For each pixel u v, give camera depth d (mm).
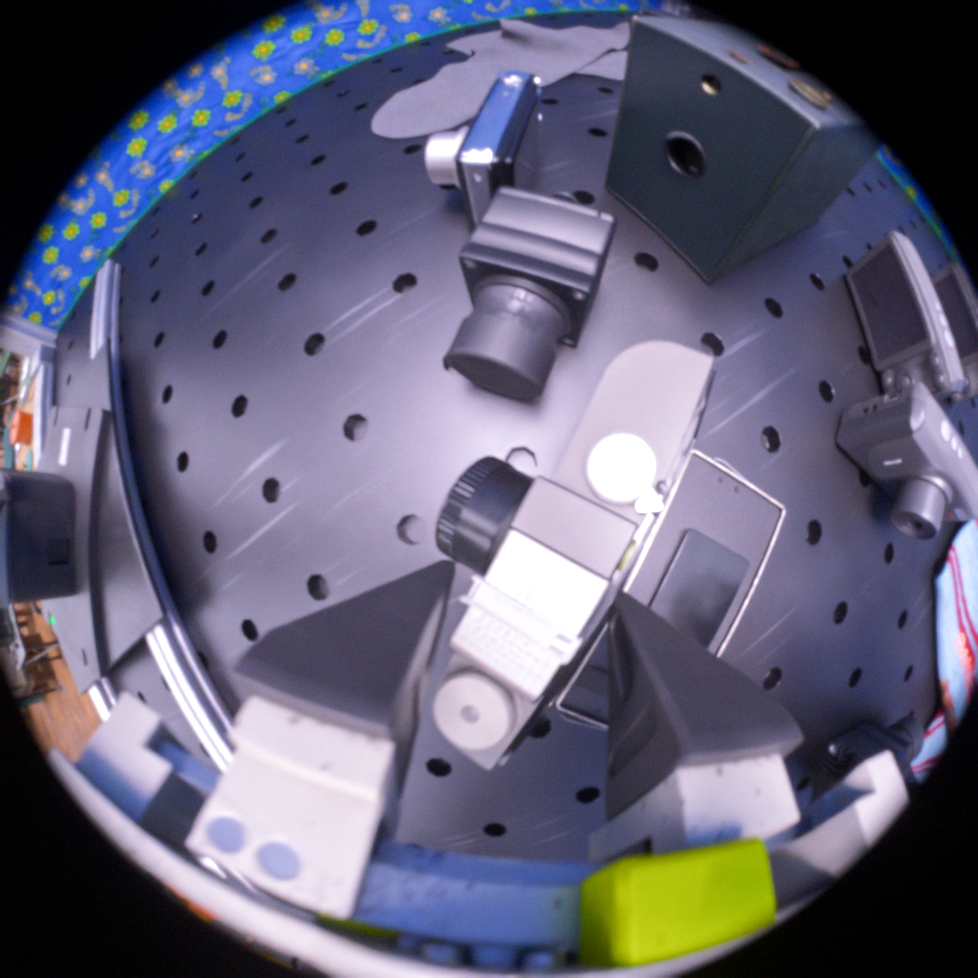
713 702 53
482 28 189
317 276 173
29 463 468
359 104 186
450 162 133
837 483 141
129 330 191
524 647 83
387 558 159
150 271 194
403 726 51
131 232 208
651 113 95
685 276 155
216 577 167
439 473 159
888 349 123
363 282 169
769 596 142
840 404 143
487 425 159
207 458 172
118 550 147
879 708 125
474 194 129
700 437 150
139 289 194
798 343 148
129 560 146
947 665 106
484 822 146
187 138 170
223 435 171
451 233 167
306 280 173
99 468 149
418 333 164
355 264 171
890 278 104
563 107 169
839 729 129
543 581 85
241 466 169
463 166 114
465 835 146
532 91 114
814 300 147
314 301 171
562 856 140
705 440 150
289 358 170
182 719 165
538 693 79
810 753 130
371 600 74
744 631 142
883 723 123
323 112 190
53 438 154
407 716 53
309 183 181
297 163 185
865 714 127
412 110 177
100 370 160
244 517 167
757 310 151
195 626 167
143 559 146
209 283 185
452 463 159
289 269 175
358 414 166
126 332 191
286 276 177
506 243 115
